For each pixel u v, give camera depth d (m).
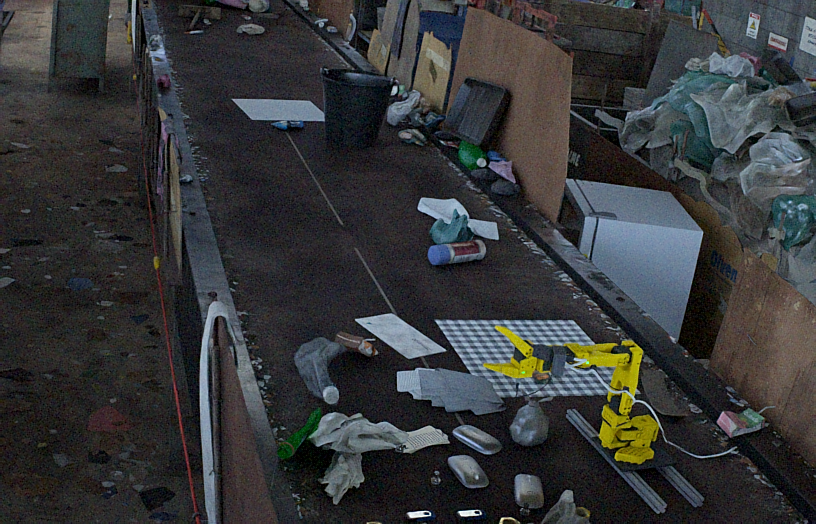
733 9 8.515
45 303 4.491
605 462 2.199
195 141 4.074
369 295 2.881
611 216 3.763
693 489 2.090
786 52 7.810
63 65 7.957
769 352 2.425
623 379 2.107
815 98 3.906
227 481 1.755
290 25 6.992
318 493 1.963
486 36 4.325
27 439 3.463
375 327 2.688
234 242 3.118
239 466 1.571
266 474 1.936
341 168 3.971
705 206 4.070
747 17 8.317
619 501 2.059
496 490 2.051
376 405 2.315
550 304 2.987
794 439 2.296
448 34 8.991
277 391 2.313
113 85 8.450
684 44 5.403
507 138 4.047
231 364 1.612
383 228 3.402
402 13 5.380
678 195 4.302
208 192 3.516
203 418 1.847
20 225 5.307
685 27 5.420
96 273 4.872
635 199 4.052
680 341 4.245
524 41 3.952
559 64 3.653
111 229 5.425
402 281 3.005
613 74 9.170
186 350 2.885
